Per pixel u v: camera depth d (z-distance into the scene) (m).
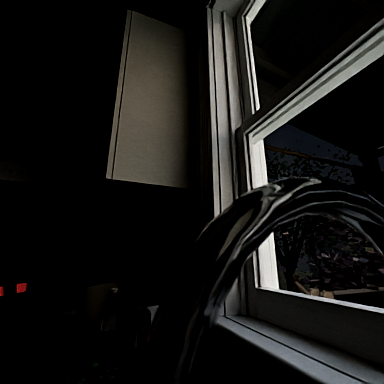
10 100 1.466
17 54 1.723
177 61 0.893
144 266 1.474
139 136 0.739
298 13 1.217
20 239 1.486
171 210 1.040
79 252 0.531
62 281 0.466
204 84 0.792
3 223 1.475
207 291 0.076
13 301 0.392
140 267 1.601
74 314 0.891
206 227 0.094
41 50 1.690
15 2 1.352
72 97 1.897
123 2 1.362
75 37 1.588
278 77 1.627
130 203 0.974
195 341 0.070
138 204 0.992
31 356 0.405
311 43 1.359
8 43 1.629
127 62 0.802
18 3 1.359
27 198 1.509
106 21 1.477
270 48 1.430
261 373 0.388
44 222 1.565
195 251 0.085
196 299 0.074
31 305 1.372
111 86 2.065
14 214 1.511
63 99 1.863
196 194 0.783
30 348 0.405
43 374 0.407
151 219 1.399
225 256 0.082
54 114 1.486
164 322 0.073
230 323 0.484
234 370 0.459
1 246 1.437
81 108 1.901
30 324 0.984
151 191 0.789
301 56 1.448
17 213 1.519
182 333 0.070
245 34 0.811
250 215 0.092
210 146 0.682
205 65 0.812
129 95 0.768
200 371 0.070
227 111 0.732
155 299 0.491
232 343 0.427
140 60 0.826
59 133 1.471
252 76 0.748
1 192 1.366
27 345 0.402
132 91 0.777
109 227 1.719
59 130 1.470
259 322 0.492
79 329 0.932
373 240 0.137
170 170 0.747
